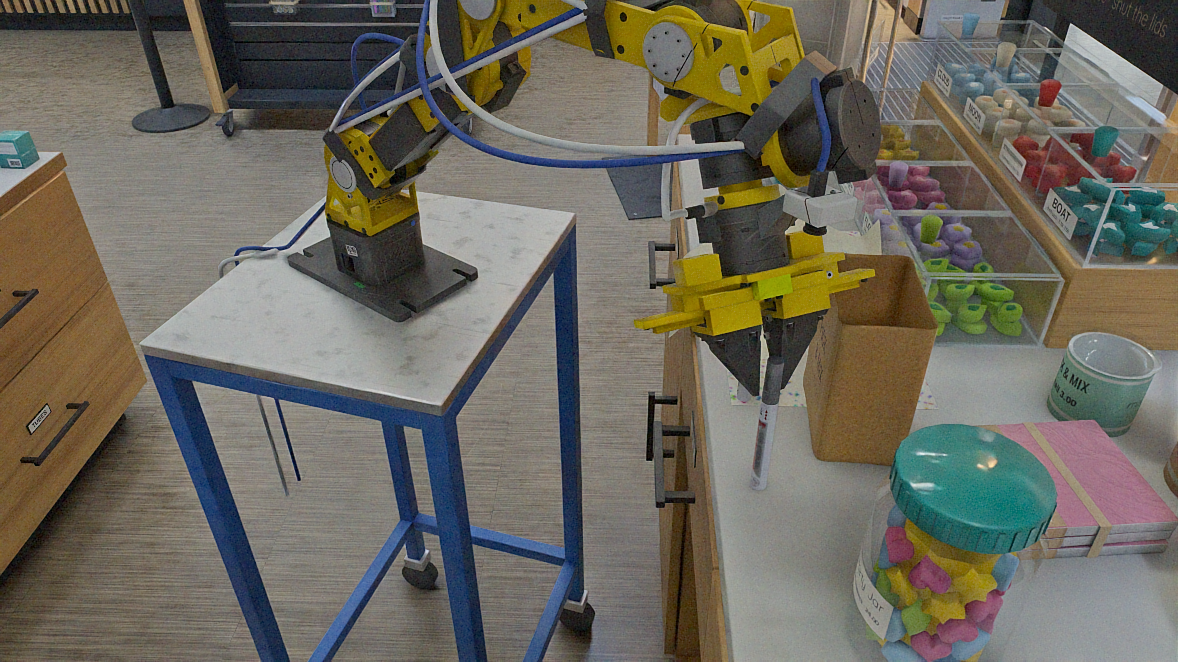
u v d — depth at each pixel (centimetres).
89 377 192.6
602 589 173.1
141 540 185.4
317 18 357.0
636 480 198.0
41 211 176.2
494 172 337.6
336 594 173.0
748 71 58.0
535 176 334.1
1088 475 70.9
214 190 327.2
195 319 95.9
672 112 67.0
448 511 92.1
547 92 411.5
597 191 322.5
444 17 72.3
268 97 367.0
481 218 115.0
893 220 109.4
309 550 182.4
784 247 65.5
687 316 65.0
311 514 190.8
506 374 231.3
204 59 350.5
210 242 293.7
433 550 181.9
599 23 62.8
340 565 179.0
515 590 173.2
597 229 298.0
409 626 166.6
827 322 75.2
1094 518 67.0
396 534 159.2
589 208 311.1
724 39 58.0
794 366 68.9
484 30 70.7
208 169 343.0
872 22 145.4
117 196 323.8
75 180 335.8
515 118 384.4
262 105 365.8
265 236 296.7
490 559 179.7
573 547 151.2
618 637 163.9
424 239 110.4
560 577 150.6
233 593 173.6
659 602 170.3
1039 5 467.7
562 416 134.3
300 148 359.4
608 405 220.2
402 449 152.4
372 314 96.3
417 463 203.6
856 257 78.4
